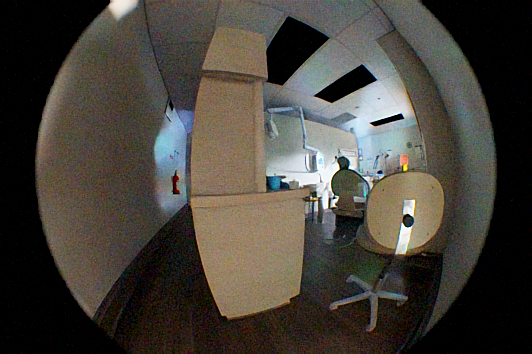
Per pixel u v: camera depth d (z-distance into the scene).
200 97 0.492
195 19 0.532
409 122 2.349
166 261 0.959
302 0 0.415
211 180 0.502
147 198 1.204
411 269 0.435
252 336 0.323
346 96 2.007
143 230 0.962
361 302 0.427
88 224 0.227
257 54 0.556
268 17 0.657
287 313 0.513
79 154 0.204
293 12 0.577
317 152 2.696
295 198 0.601
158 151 1.608
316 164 2.614
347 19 0.502
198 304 0.530
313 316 0.448
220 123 0.526
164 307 0.378
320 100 2.298
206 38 0.826
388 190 0.346
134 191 0.918
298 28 0.779
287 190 0.606
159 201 1.581
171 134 2.191
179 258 1.087
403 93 1.320
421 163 2.310
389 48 0.526
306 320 0.425
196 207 0.436
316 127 2.895
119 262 0.403
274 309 0.561
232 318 0.453
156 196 1.491
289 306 0.579
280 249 0.570
